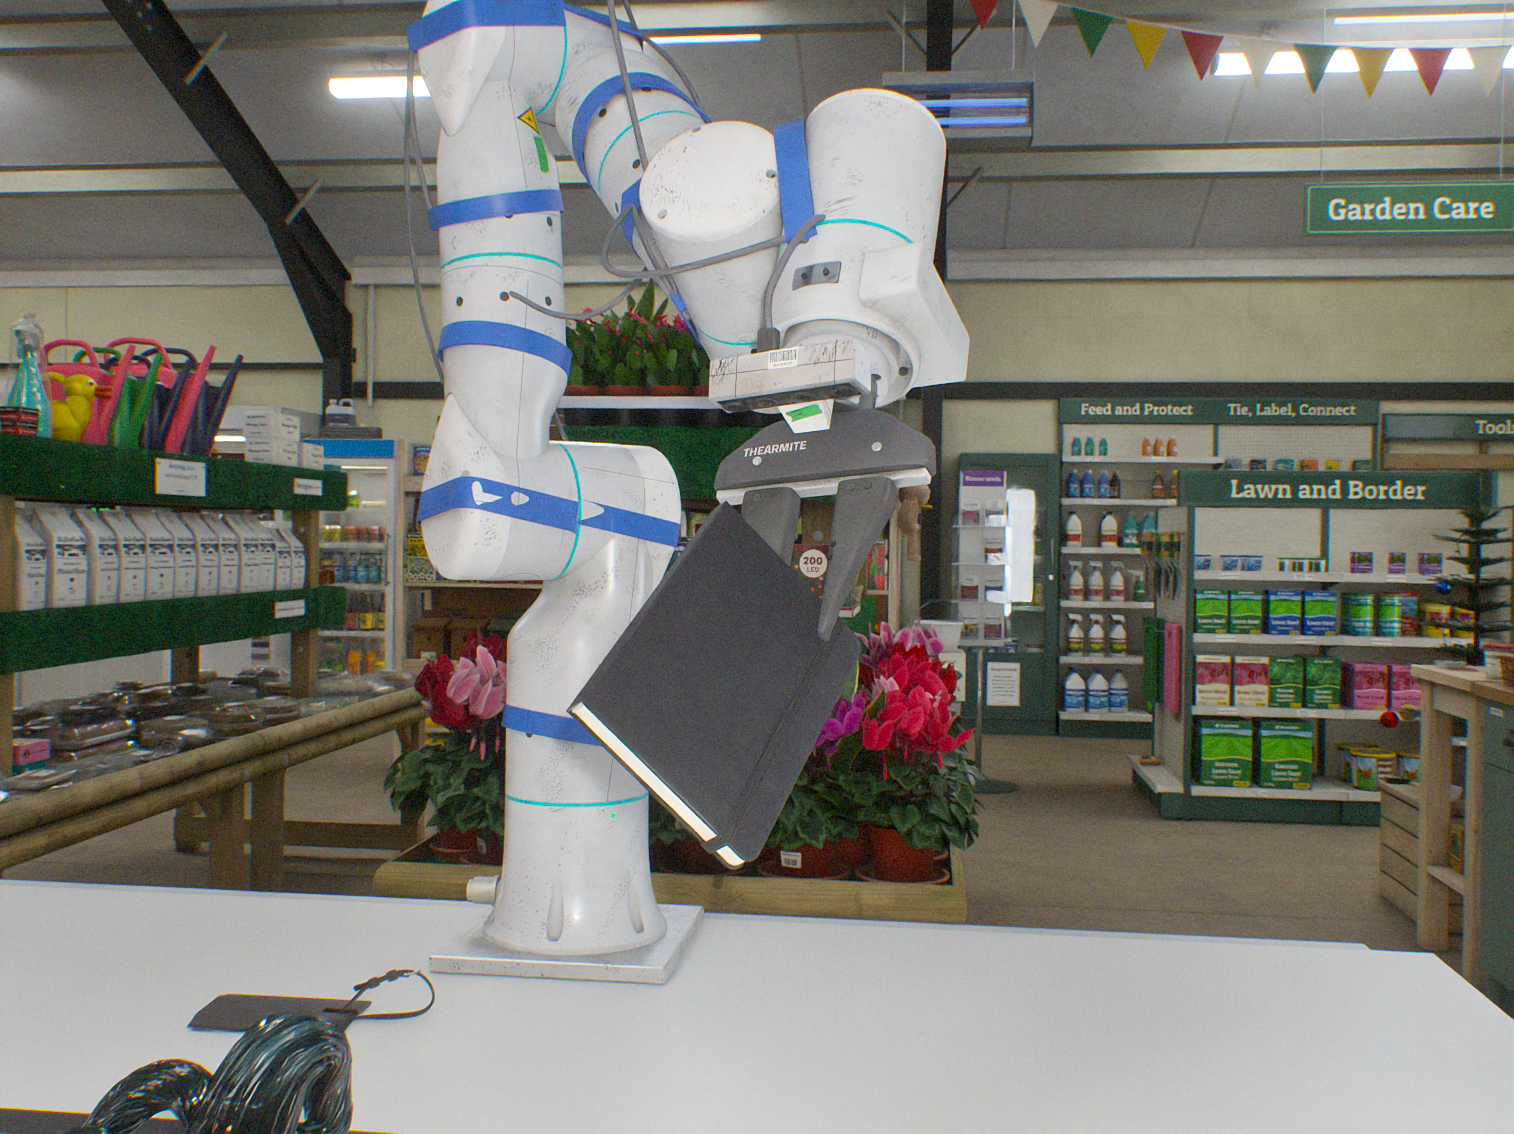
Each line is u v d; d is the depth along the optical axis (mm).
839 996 1132
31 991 1117
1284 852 5750
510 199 1193
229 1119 577
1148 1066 990
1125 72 7816
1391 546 6687
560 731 1196
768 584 788
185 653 5012
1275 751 6357
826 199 888
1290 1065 995
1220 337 9355
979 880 5206
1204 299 9365
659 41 7811
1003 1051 1015
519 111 1211
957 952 1257
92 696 4810
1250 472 6738
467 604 7493
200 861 5336
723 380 818
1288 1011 1110
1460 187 7037
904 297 832
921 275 833
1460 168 8220
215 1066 966
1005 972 1201
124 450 3766
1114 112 8133
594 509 1198
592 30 1246
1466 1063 1004
